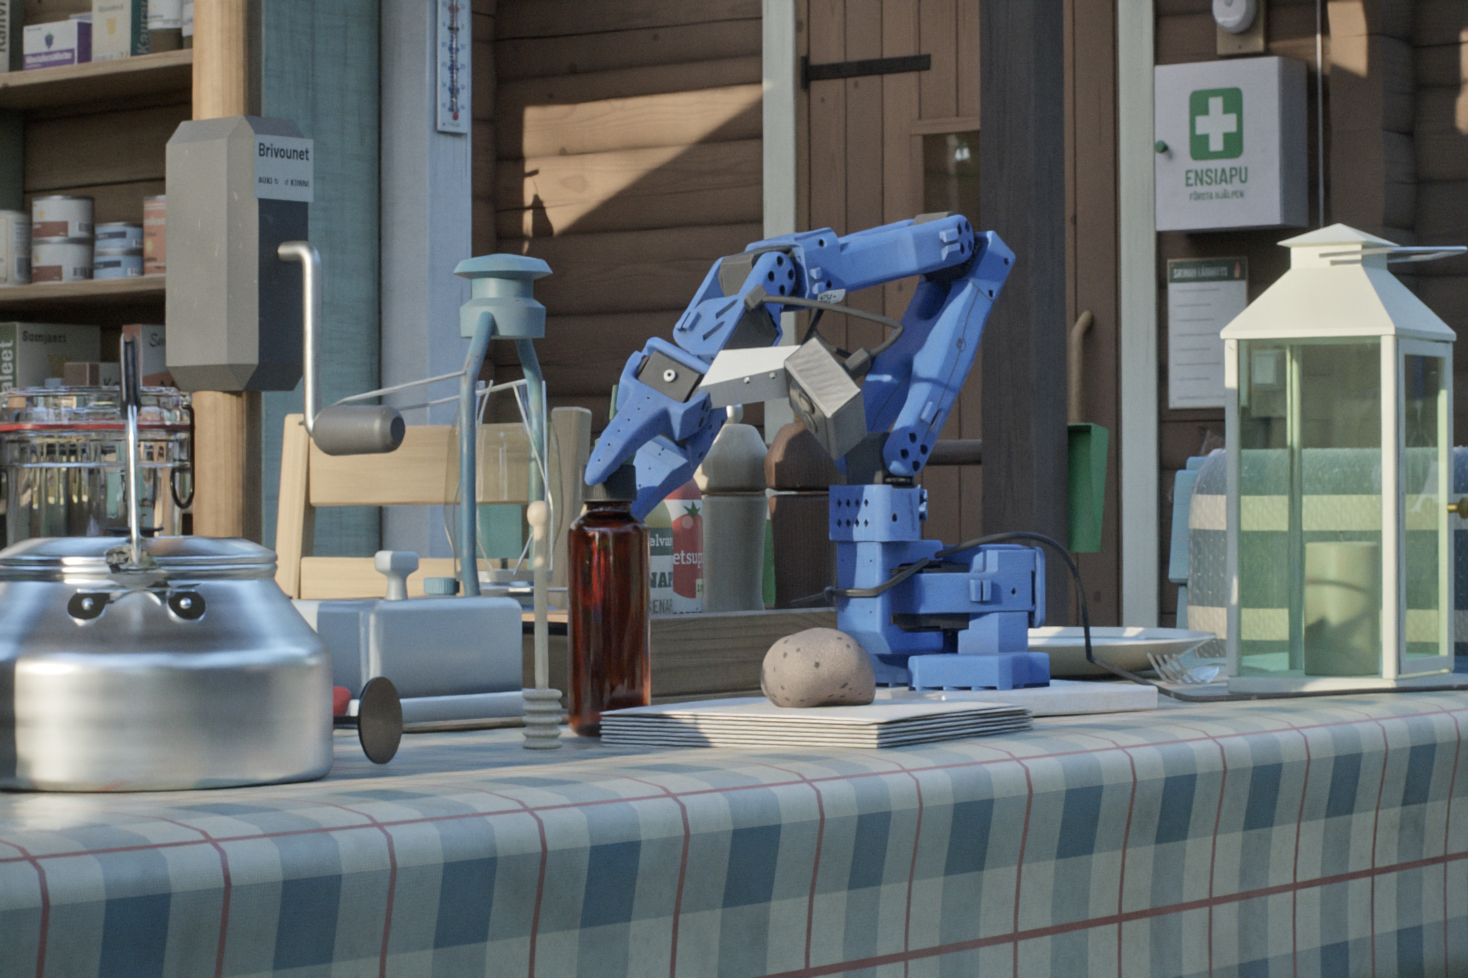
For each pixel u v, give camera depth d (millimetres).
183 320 1989
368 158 5645
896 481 2098
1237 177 8032
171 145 1996
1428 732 2165
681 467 2034
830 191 8877
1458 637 2971
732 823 1642
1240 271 8169
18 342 5858
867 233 2128
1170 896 1950
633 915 1597
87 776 1574
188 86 5873
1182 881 1958
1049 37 6777
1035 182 6736
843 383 1974
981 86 6796
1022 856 1833
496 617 2143
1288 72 8001
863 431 2000
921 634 2120
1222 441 8157
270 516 5478
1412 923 2165
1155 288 8294
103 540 1615
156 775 1577
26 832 1363
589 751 1851
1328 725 2083
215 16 1995
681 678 2259
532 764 1738
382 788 1565
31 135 6175
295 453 3257
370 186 5649
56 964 1335
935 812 1765
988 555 2135
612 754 1816
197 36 2002
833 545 2404
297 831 1442
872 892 1736
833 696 1904
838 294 2067
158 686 1577
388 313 5655
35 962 1327
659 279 9209
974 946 1806
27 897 1320
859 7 8822
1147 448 8306
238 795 1537
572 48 9386
